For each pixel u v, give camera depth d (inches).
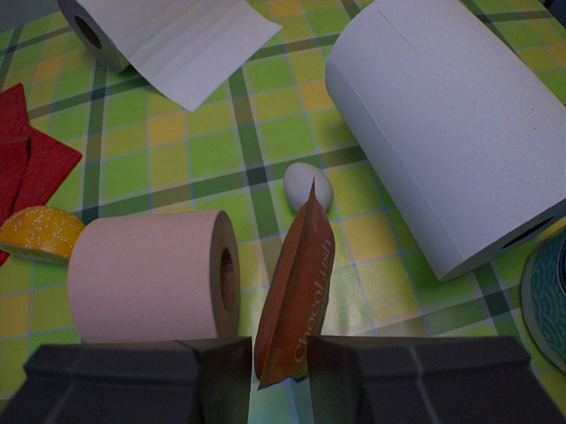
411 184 9.53
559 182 7.05
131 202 14.31
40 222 11.99
